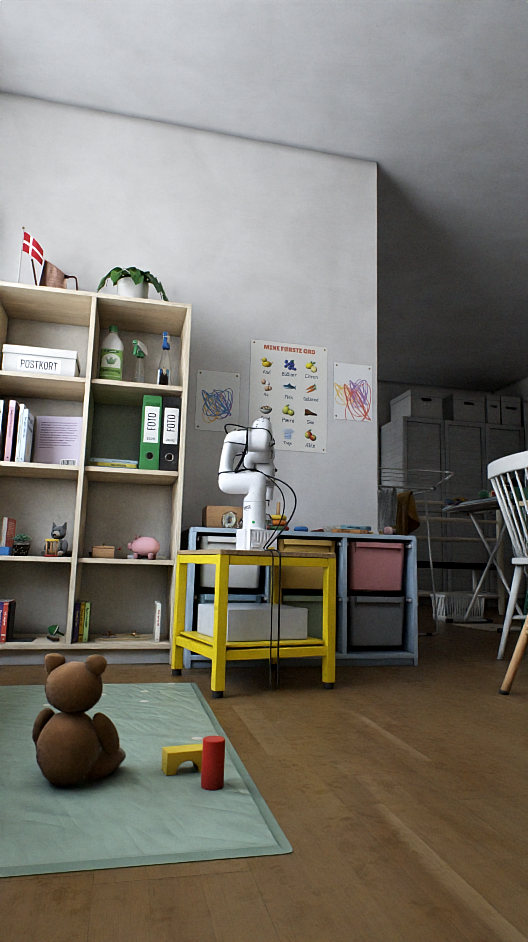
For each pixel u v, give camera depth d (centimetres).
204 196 304.2
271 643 182.6
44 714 106.7
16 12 245.5
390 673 226.2
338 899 71.9
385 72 270.3
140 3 240.1
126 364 280.2
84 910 68.2
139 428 277.2
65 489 265.8
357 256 319.4
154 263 293.0
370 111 293.7
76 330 277.1
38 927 64.9
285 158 318.1
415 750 131.5
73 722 103.6
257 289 303.4
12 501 260.0
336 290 313.6
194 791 103.0
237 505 284.9
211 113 297.8
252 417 292.7
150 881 74.8
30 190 284.2
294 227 313.3
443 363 651.0
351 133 309.0
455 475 656.4
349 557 249.6
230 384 292.6
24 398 267.4
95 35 255.3
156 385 248.8
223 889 73.4
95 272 285.6
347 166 326.1
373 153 323.5
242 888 73.8
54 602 258.0
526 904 71.9
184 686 189.5
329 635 196.4
